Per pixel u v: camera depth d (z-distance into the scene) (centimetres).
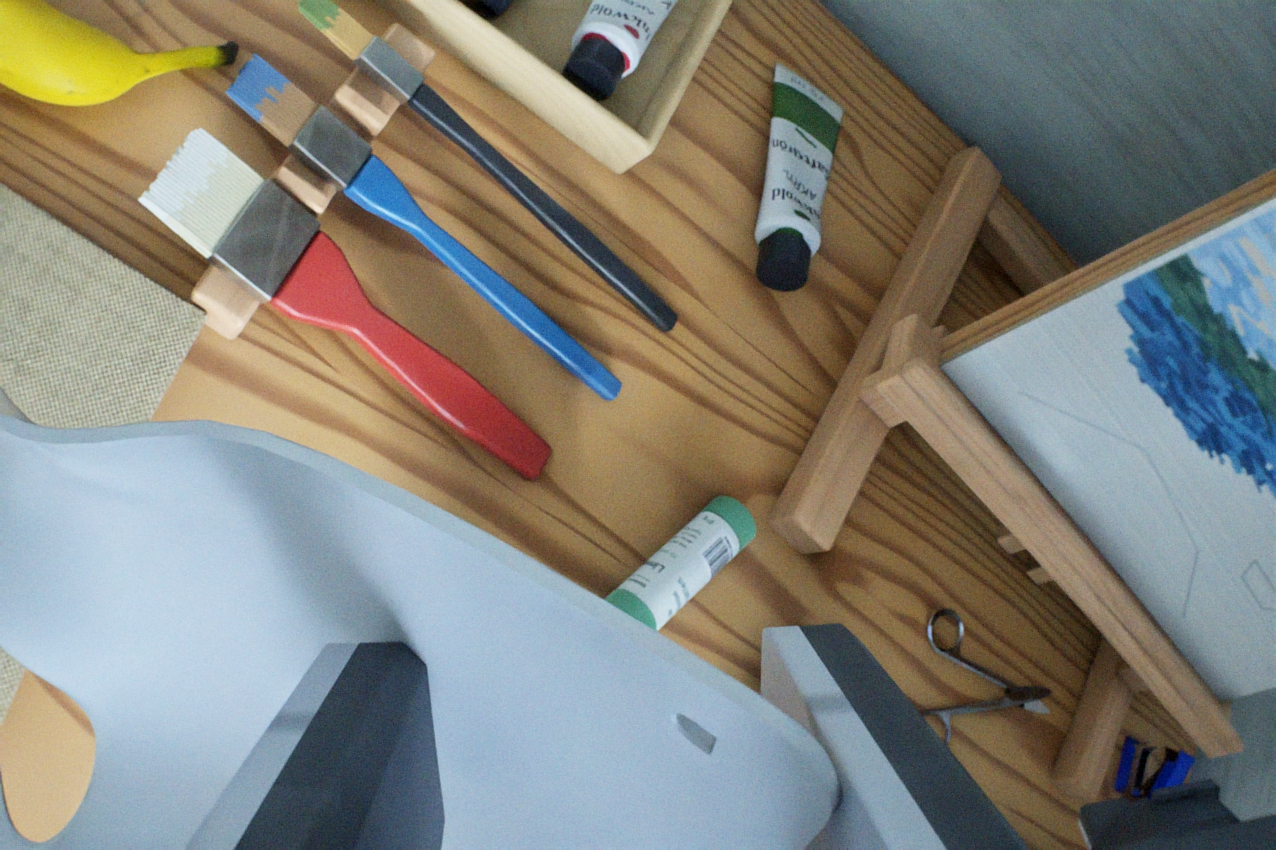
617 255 50.2
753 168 55.4
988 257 64.5
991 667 59.4
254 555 9.9
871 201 59.7
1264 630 52.3
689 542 47.4
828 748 7.1
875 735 7.1
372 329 40.7
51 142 37.1
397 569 8.7
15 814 33.1
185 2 40.7
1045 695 61.2
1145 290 41.0
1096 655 64.4
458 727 9.8
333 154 39.9
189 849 5.5
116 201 38.4
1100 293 42.0
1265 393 42.1
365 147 40.8
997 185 62.8
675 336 51.2
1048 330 44.3
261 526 9.4
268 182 38.0
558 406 47.4
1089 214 68.1
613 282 48.5
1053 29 56.7
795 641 9.3
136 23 39.5
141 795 12.3
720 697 6.6
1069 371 45.4
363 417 42.7
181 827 12.4
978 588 59.6
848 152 59.3
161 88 39.8
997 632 60.0
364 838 6.4
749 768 7.0
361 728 7.5
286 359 41.4
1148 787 62.5
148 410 36.5
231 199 37.3
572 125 48.6
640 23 48.7
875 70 61.9
